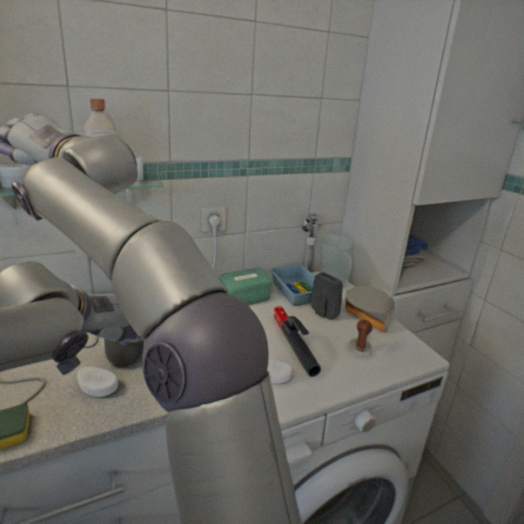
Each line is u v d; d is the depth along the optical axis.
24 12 0.793
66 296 0.455
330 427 0.768
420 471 1.452
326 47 1.104
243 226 1.202
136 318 0.257
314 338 0.952
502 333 1.197
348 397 0.769
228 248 1.207
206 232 1.155
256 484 0.217
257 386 0.238
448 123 0.964
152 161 1.013
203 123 1.034
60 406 0.698
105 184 0.421
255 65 1.037
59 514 0.632
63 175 0.365
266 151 1.143
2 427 0.616
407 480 0.917
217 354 0.226
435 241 1.397
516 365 1.163
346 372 0.839
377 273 1.200
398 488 0.911
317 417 0.745
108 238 0.292
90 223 0.311
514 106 1.046
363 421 0.777
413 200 1.032
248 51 1.016
